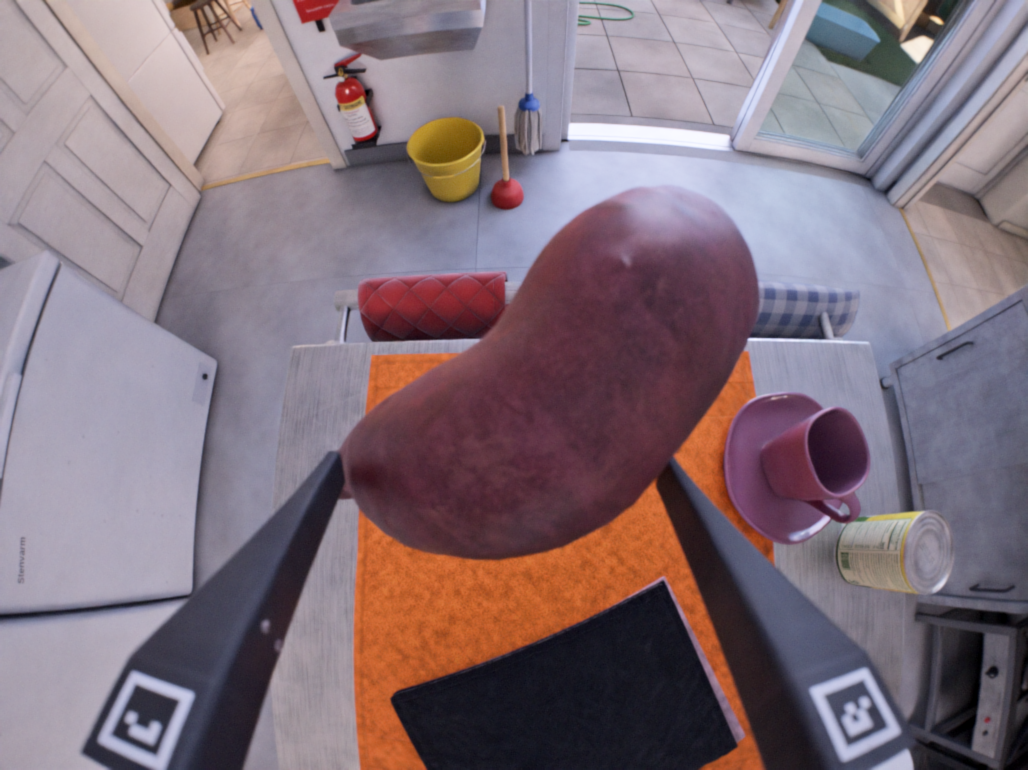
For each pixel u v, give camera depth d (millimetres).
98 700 605
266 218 1649
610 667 310
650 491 372
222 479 1291
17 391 550
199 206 1720
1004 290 1454
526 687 307
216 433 1345
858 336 1386
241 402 1379
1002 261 1519
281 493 384
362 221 1605
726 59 1975
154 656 50
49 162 824
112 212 1182
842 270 1482
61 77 750
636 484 95
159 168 1401
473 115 1502
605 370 85
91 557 741
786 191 1617
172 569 1052
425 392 107
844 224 1562
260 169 1764
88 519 755
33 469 601
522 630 338
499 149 1671
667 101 1810
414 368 416
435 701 304
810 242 1526
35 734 380
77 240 1032
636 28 2077
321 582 356
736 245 97
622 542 359
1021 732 452
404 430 105
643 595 329
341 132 1526
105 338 853
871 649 307
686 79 1883
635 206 93
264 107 1956
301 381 420
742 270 96
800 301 440
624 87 1847
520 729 295
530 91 1309
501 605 345
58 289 678
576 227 97
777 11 2008
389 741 303
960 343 892
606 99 1812
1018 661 542
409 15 805
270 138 1843
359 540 366
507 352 94
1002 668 590
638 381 85
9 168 665
